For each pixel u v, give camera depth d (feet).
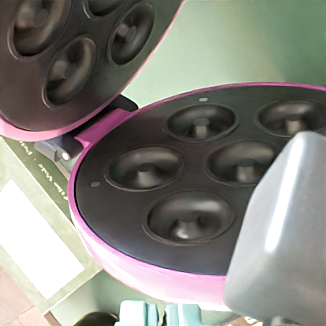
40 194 2.555
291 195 0.345
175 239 1.472
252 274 0.349
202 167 1.625
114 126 1.832
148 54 1.917
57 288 2.767
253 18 1.896
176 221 1.519
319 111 1.787
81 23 1.581
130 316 0.739
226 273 1.321
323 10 1.764
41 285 2.826
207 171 1.603
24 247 2.773
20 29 1.462
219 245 1.390
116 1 1.662
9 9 1.352
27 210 2.647
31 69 1.518
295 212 0.340
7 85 1.478
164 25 1.904
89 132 1.816
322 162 0.356
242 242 0.390
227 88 1.926
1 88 1.466
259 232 0.355
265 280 0.344
